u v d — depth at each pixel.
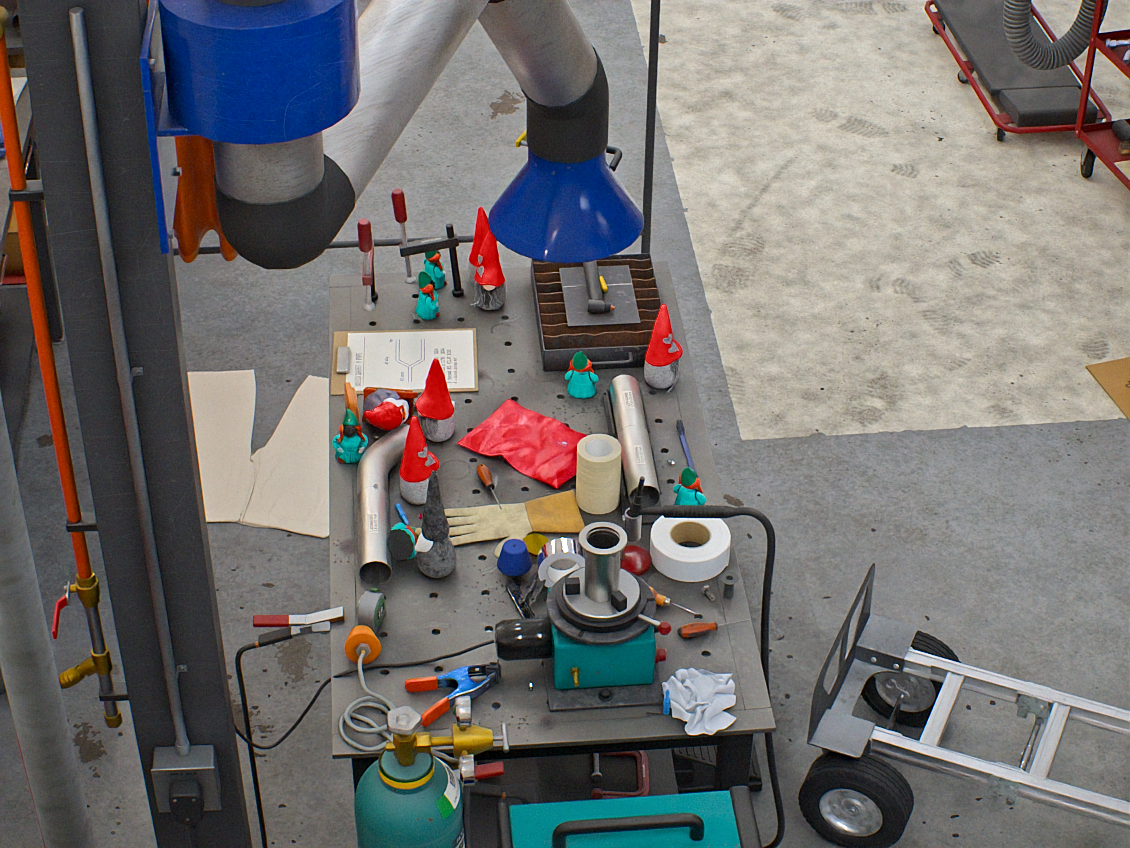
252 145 2.698
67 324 2.867
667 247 6.535
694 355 6.080
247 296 6.253
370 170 2.942
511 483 4.230
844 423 5.843
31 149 5.384
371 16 3.053
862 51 7.632
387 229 6.571
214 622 3.242
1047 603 5.263
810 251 6.542
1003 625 5.194
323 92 2.635
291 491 5.523
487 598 3.953
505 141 7.028
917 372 6.046
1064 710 4.586
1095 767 4.805
